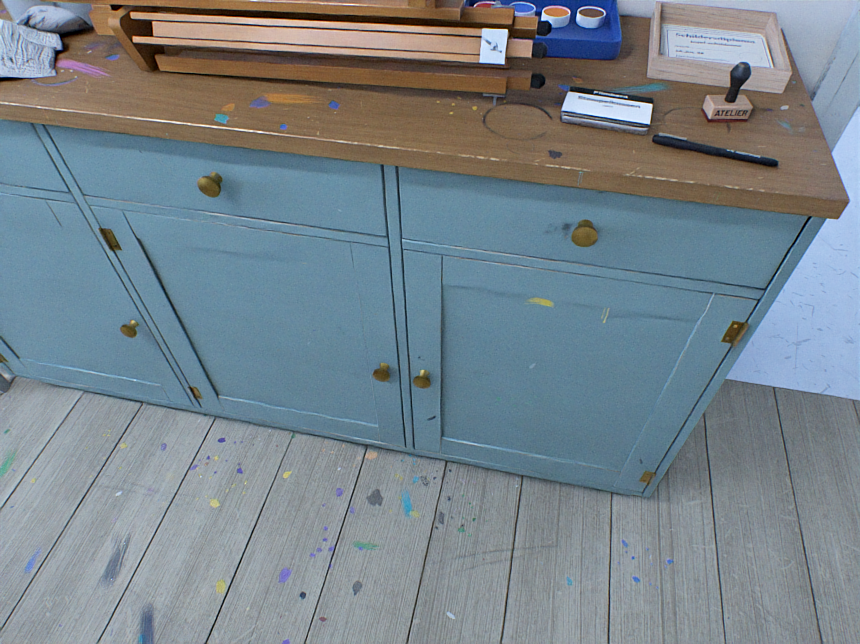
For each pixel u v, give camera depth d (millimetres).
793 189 663
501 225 808
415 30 712
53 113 799
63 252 1079
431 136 739
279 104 793
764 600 1222
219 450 1460
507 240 825
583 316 915
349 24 726
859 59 936
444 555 1288
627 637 1179
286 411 1343
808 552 1284
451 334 1017
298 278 992
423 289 938
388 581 1254
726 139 729
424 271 907
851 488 1380
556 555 1286
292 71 806
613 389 1036
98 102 802
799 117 761
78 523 1341
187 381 1342
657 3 927
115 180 902
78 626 1201
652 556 1282
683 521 1332
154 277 1067
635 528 1323
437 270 899
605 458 1212
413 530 1325
